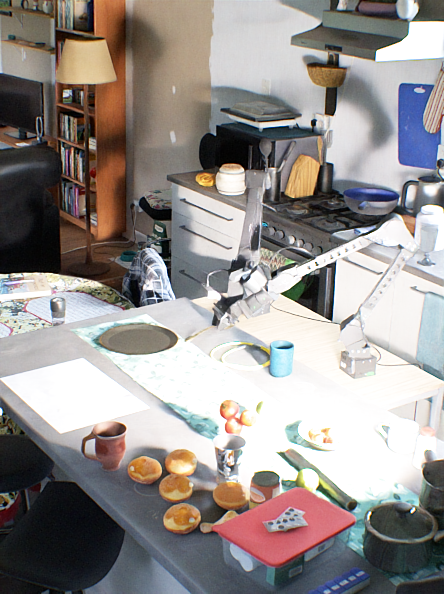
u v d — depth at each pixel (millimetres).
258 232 3804
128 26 6935
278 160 5227
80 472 2603
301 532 2211
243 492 2437
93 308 4105
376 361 3386
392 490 2548
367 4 4576
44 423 2850
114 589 3288
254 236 3809
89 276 6693
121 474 2599
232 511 2375
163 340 3416
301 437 2807
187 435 2806
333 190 5420
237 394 3053
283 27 5536
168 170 6845
